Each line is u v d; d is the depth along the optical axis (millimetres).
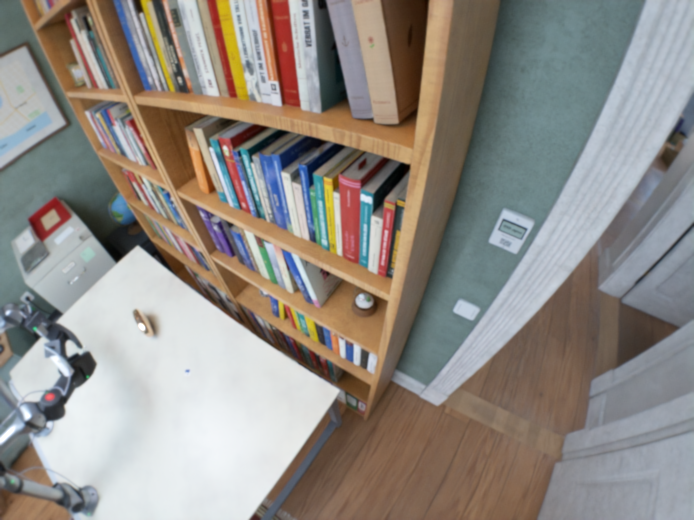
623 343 1803
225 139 566
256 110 418
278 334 1349
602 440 1104
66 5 470
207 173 739
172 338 1176
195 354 1130
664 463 639
